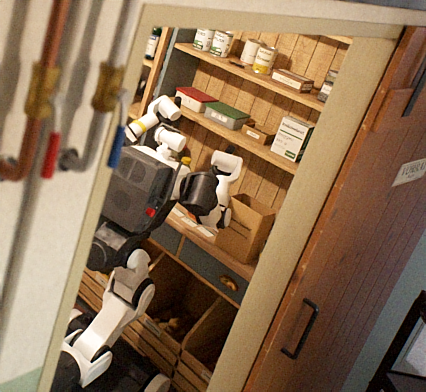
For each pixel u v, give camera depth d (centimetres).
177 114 279.9
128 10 80.4
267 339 186.5
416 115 171.3
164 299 331.8
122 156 227.9
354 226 186.6
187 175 232.9
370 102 160.2
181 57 309.8
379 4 130.4
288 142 269.0
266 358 188.7
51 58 75.1
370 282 227.3
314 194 173.1
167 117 282.7
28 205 90.8
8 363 108.1
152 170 220.5
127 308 270.2
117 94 82.9
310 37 274.9
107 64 83.6
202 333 288.6
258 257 263.8
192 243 273.2
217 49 291.6
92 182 100.6
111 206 234.0
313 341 213.7
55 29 73.7
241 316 195.1
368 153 166.2
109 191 233.1
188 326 330.4
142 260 248.4
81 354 257.4
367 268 216.4
